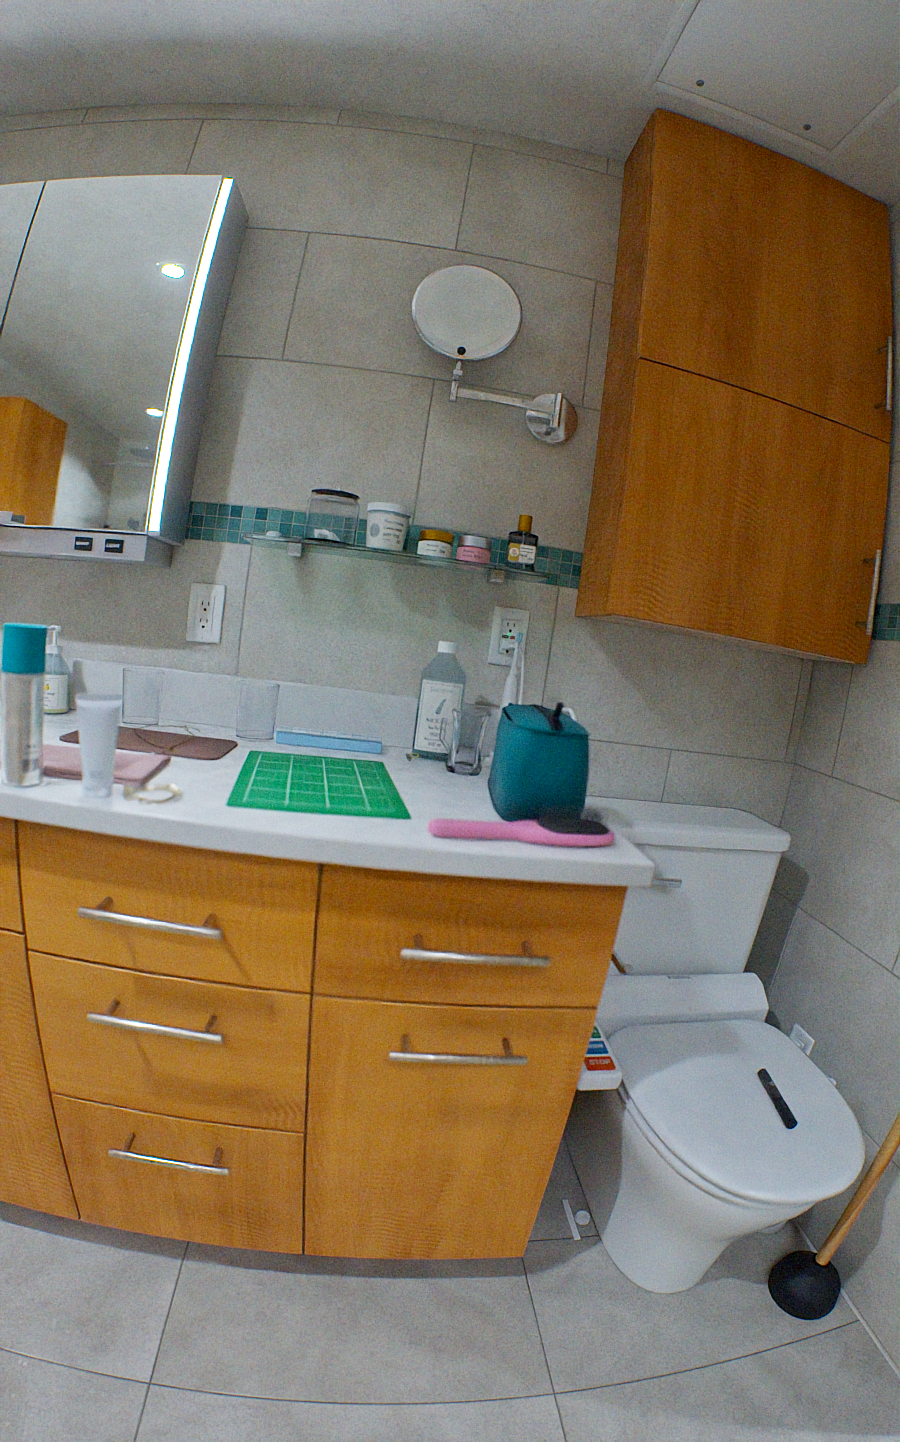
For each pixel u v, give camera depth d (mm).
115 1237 760
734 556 990
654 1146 721
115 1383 516
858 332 946
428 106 920
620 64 748
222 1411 520
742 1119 720
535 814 740
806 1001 1100
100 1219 698
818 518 997
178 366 885
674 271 895
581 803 747
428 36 734
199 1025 659
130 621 1075
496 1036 704
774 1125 705
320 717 1123
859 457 987
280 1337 658
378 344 1043
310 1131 701
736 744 1255
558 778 732
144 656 1089
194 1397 530
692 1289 797
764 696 1245
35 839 602
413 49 767
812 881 1160
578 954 697
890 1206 736
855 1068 920
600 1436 538
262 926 647
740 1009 1017
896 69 578
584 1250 891
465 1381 625
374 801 759
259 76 832
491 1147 736
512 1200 761
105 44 692
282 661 1122
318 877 646
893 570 1009
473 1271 834
